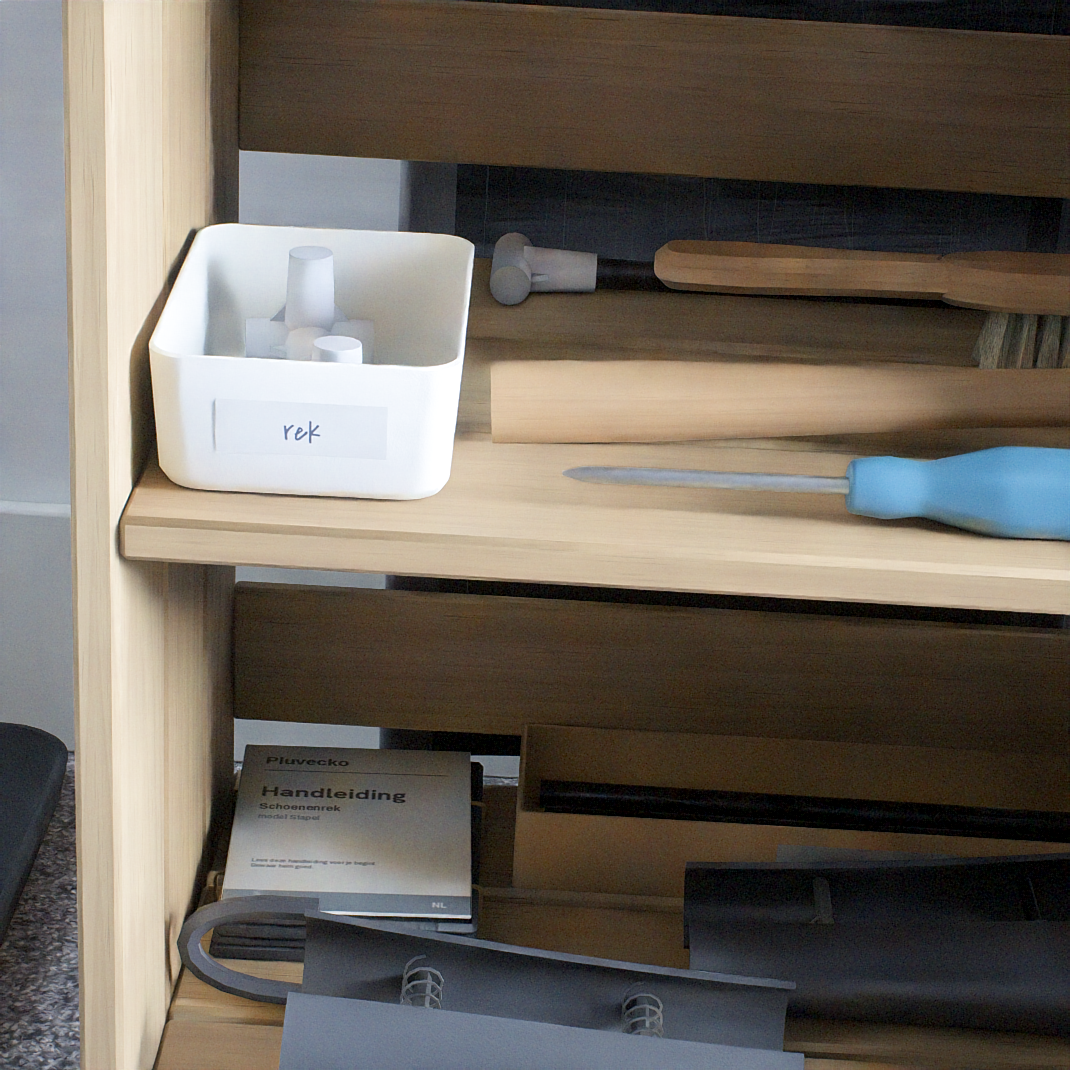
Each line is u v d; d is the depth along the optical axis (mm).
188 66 863
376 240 894
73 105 726
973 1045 953
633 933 1011
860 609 1117
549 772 1097
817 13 1032
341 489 789
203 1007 950
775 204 1059
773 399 834
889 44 980
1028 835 1064
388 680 1088
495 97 992
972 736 1091
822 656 1078
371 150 1001
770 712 1089
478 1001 936
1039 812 1082
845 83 986
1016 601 776
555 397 834
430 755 1088
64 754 1138
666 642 1078
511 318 958
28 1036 986
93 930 828
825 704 1087
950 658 1077
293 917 929
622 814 1063
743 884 1005
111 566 779
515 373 837
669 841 1025
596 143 998
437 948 929
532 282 973
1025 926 941
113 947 830
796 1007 944
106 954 831
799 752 1091
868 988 938
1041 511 782
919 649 1076
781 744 1089
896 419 838
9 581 1157
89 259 743
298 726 1180
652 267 979
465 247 888
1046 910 1009
